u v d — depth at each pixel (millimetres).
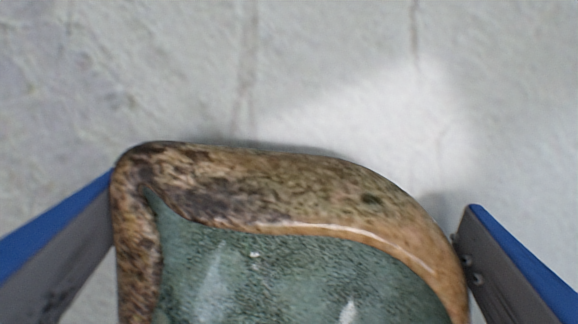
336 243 114
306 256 116
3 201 122
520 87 114
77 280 82
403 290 107
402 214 86
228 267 116
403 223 85
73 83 118
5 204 122
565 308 68
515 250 84
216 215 83
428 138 116
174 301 106
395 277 108
